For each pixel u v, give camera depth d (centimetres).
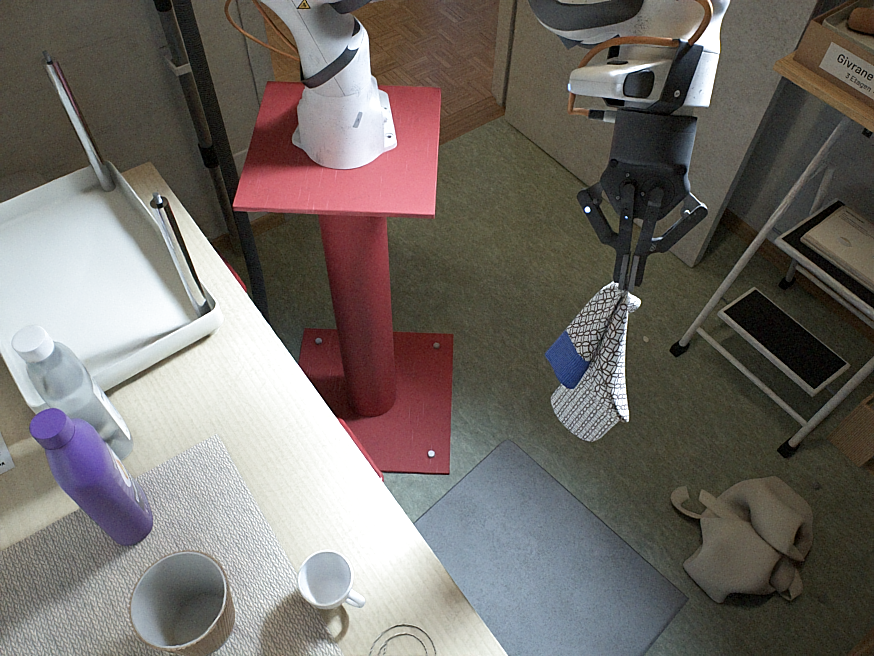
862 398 210.1
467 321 223.5
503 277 233.8
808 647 170.7
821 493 193.0
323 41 109.2
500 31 263.6
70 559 90.1
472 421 203.5
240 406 103.4
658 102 63.3
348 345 175.1
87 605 87.0
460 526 186.0
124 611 86.7
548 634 171.2
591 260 238.7
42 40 161.4
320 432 101.2
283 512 94.5
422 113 136.8
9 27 155.7
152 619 80.4
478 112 281.2
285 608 87.2
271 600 87.7
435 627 86.6
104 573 89.2
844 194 206.9
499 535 184.8
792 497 182.1
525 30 243.0
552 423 203.6
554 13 65.1
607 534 185.5
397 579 89.8
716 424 204.4
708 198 215.6
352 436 111.5
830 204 191.3
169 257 116.7
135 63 177.9
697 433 202.6
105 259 116.2
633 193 69.6
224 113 203.3
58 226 120.1
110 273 114.5
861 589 178.6
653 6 62.8
